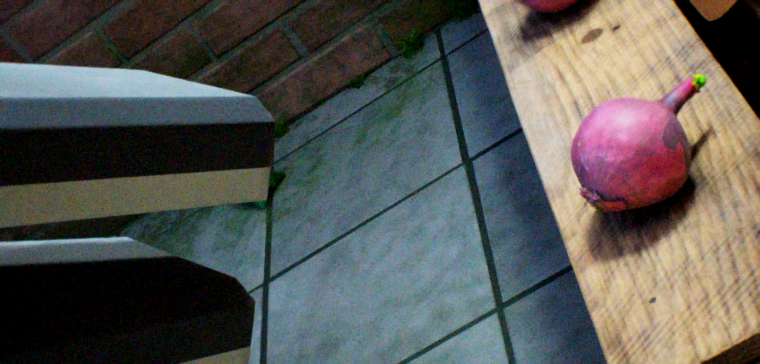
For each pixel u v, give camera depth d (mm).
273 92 1991
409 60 1940
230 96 113
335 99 1994
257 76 1976
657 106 789
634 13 1014
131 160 102
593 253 816
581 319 1254
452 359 1327
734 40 1224
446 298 1416
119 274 114
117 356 105
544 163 929
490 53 1797
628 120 776
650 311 744
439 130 1718
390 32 1952
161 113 105
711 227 767
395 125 1805
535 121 980
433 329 1387
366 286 1533
